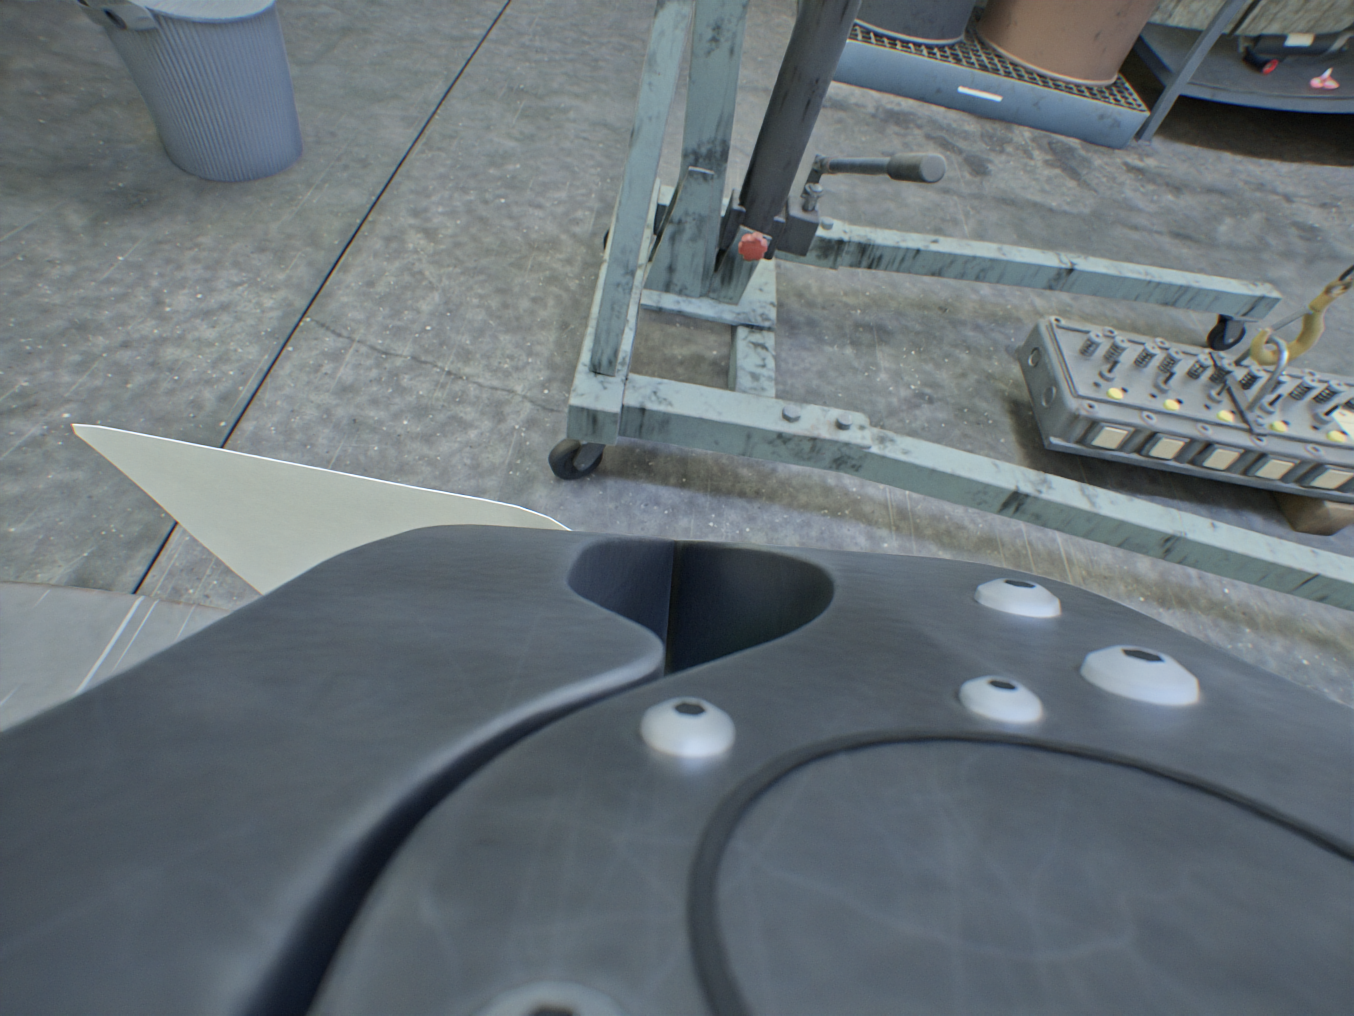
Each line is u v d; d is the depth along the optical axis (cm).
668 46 96.4
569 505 132.4
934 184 233.6
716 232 130.7
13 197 157.0
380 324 152.5
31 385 128.6
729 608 8.4
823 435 124.6
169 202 165.4
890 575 6.3
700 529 134.1
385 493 11.5
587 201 193.7
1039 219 231.8
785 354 169.2
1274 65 287.3
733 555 8.4
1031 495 126.0
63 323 138.4
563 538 6.8
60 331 137.1
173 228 160.2
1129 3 253.4
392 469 130.8
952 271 174.6
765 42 283.1
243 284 153.0
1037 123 275.7
